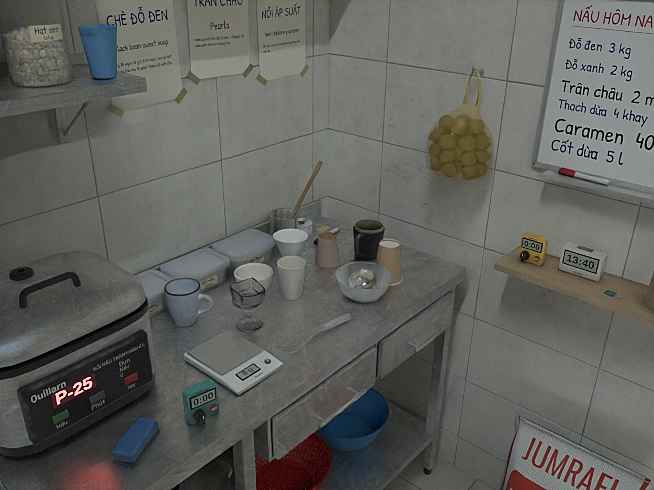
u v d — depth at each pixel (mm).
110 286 1235
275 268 1883
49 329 1117
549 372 1908
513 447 1791
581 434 1905
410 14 1819
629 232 1610
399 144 1997
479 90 1716
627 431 1800
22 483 1128
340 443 2035
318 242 1886
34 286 1157
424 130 1918
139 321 1260
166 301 1561
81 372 1167
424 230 2044
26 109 1125
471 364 2099
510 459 1796
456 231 1963
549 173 1656
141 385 1292
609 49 1488
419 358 2251
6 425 1121
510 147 1750
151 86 1589
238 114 1843
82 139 1493
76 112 1461
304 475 1992
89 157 1521
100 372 1201
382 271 1763
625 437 1810
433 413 2141
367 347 1585
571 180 1586
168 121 1663
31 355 1093
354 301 1717
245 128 1881
